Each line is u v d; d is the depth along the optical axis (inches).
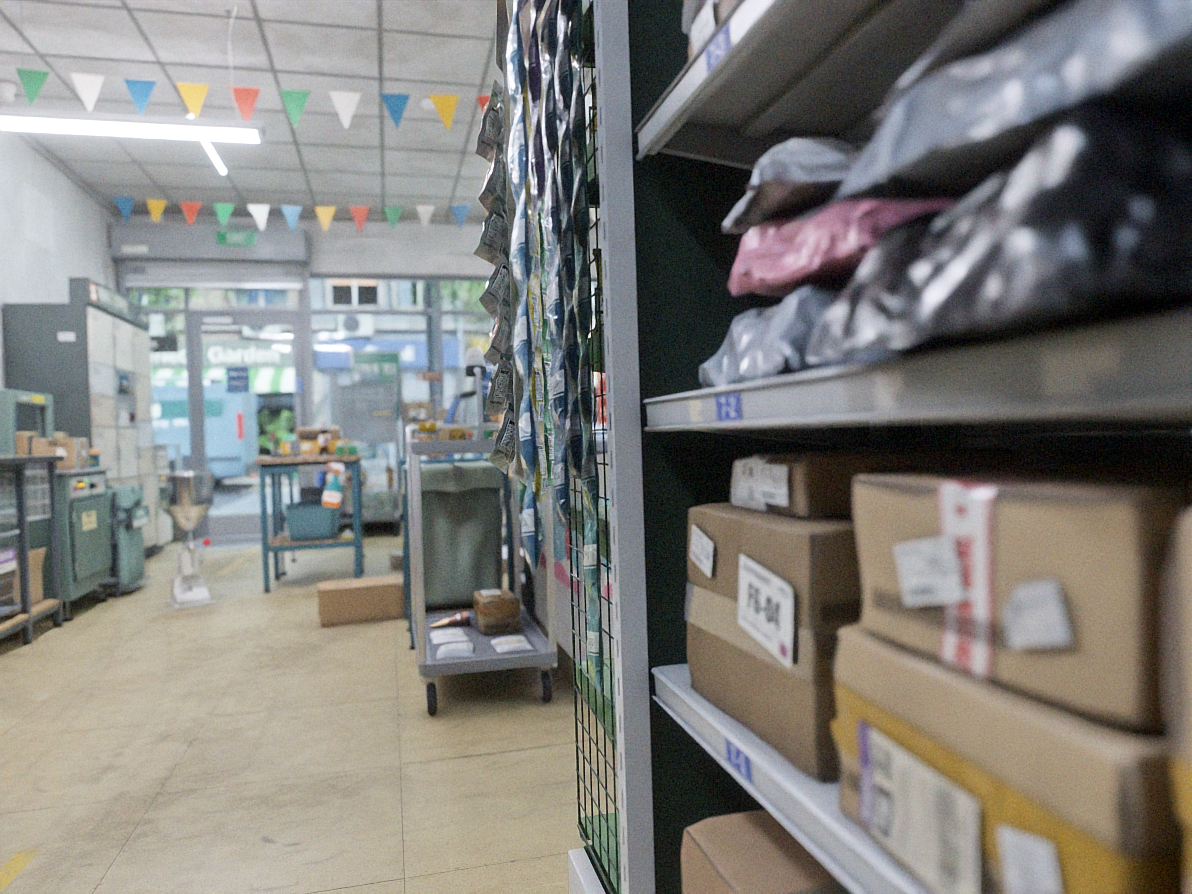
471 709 104.96
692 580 38.05
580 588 109.09
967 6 30.54
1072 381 15.89
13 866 68.55
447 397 299.70
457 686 114.94
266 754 91.86
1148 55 13.46
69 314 208.92
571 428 46.11
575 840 70.12
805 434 43.03
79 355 209.56
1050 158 14.81
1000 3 16.69
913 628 22.10
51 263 238.25
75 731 101.37
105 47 176.79
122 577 194.30
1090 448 36.49
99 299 217.45
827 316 22.72
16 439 179.82
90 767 89.67
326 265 317.36
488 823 73.72
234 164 252.83
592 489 46.57
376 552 257.20
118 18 165.02
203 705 110.02
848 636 24.71
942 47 18.96
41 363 207.50
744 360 32.71
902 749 21.91
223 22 168.00
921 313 17.55
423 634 101.80
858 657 24.04
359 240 320.24
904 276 18.98
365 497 295.65
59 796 82.35
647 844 42.63
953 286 16.64
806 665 28.11
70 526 183.25
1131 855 15.36
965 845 19.40
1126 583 15.72
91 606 182.69
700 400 34.78
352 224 319.55
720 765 44.00
